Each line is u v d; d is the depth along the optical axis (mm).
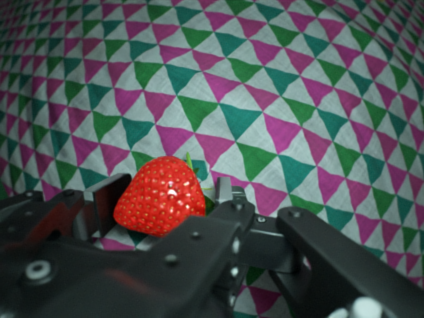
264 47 137
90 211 73
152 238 123
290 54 136
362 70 135
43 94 136
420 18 146
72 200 62
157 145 129
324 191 124
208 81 123
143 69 129
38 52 141
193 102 124
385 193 125
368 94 133
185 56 132
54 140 131
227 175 126
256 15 141
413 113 129
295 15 139
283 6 141
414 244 119
